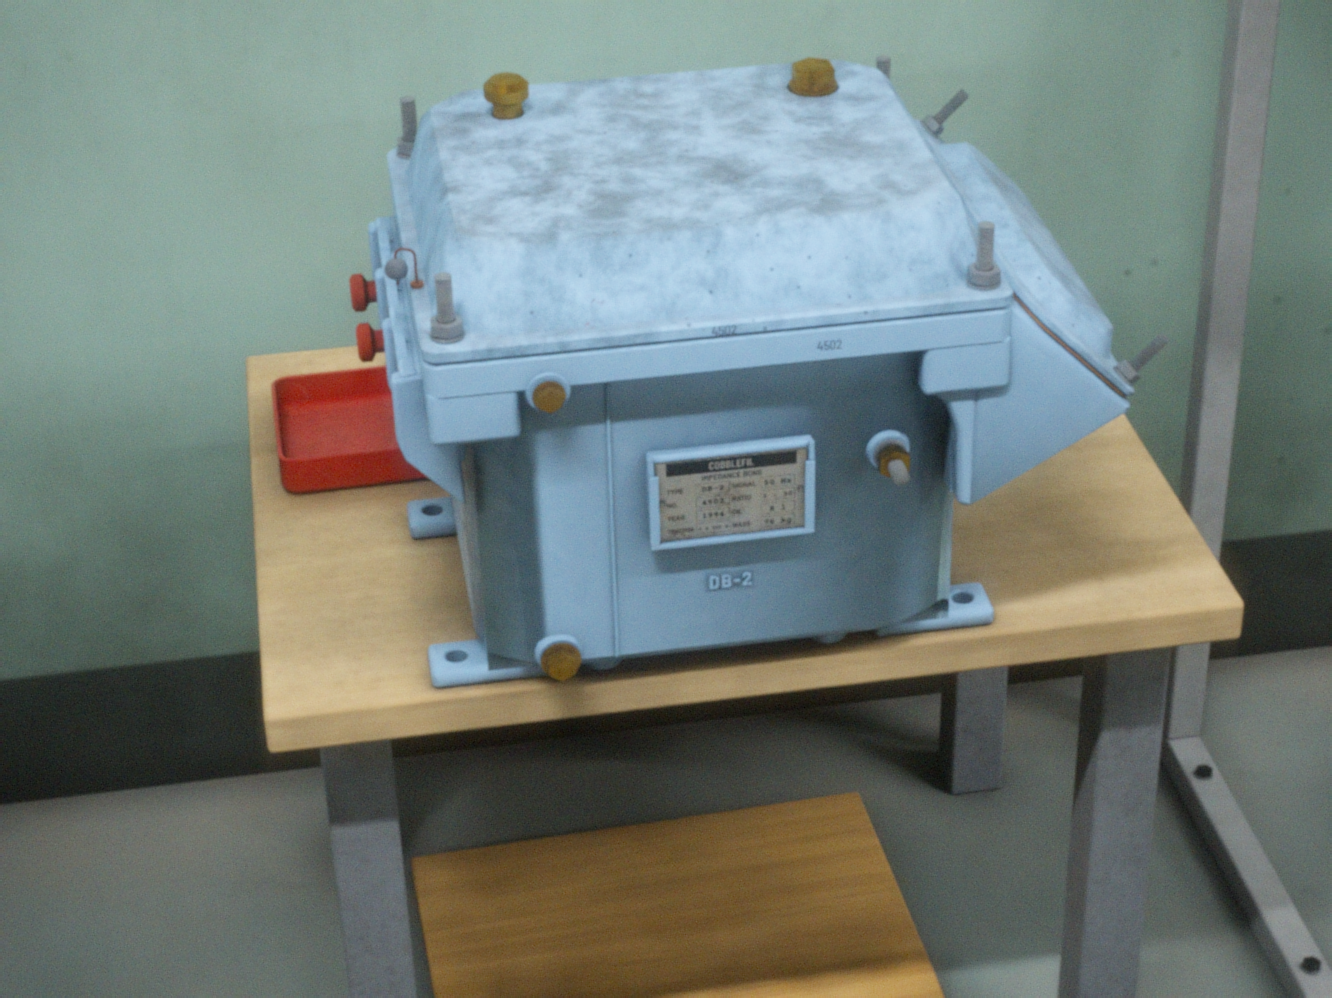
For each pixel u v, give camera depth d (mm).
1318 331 2160
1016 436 1493
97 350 1977
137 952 2025
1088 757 1742
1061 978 1874
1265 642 2329
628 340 1410
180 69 1870
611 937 2002
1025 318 1453
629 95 1571
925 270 1435
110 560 2078
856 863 2072
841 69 1598
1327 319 2155
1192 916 2036
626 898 2041
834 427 1483
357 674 1573
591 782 2196
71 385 1989
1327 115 2052
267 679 1570
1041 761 2208
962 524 1703
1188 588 1634
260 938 2036
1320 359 2175
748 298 1423
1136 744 1719
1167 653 1682
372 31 1879
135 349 1982
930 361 1451
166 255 1945
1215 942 2010
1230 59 1862
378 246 1594
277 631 1614
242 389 2016
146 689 2150
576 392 1441
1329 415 2208
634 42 1919
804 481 1490
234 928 2047
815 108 1548
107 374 1990
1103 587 1637
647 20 1911
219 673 2154
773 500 1493
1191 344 2145
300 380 1834
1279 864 2087
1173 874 2079
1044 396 1482
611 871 2069
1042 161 2030
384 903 1681
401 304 1506
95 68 1859
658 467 1468
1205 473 2039
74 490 2038
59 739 2161
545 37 1905
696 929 2008
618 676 1568
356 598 1643
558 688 1563
